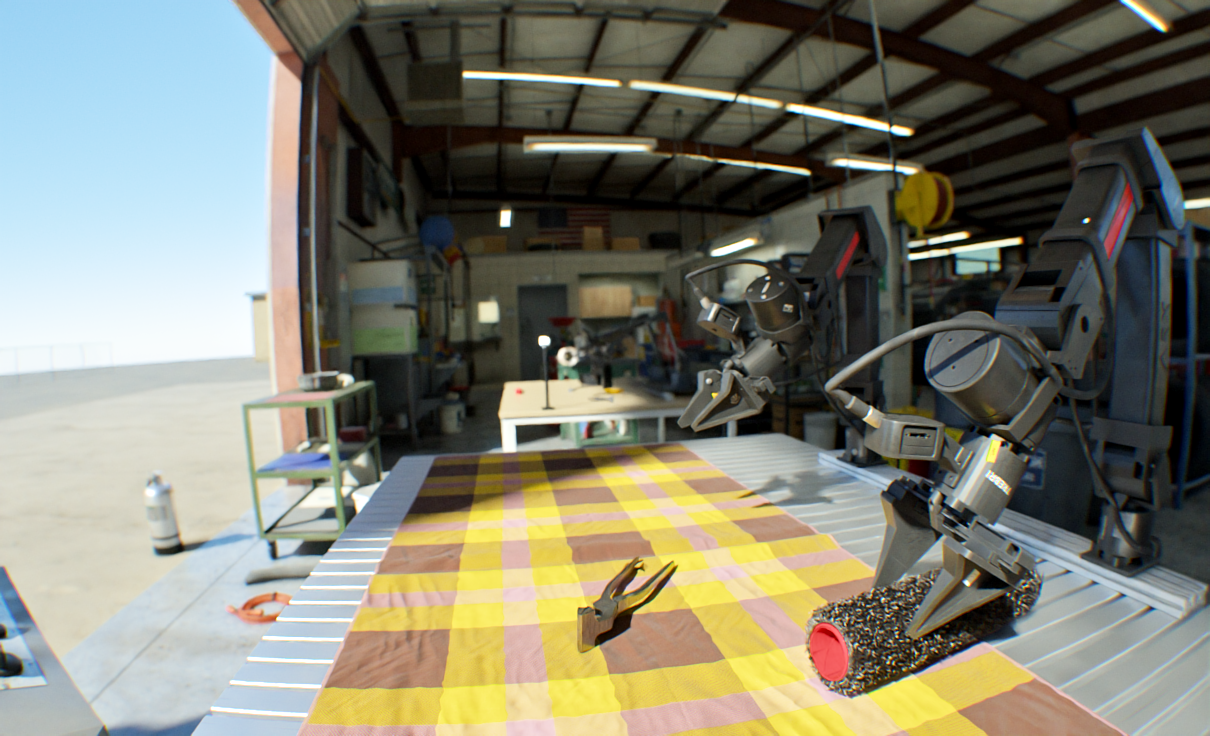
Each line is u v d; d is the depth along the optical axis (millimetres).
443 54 7046
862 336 903
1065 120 5811
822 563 601
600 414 2802
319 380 3181
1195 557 1829
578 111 8740
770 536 695
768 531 708
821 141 9647
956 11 4587
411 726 356
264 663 430
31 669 350
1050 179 8041
